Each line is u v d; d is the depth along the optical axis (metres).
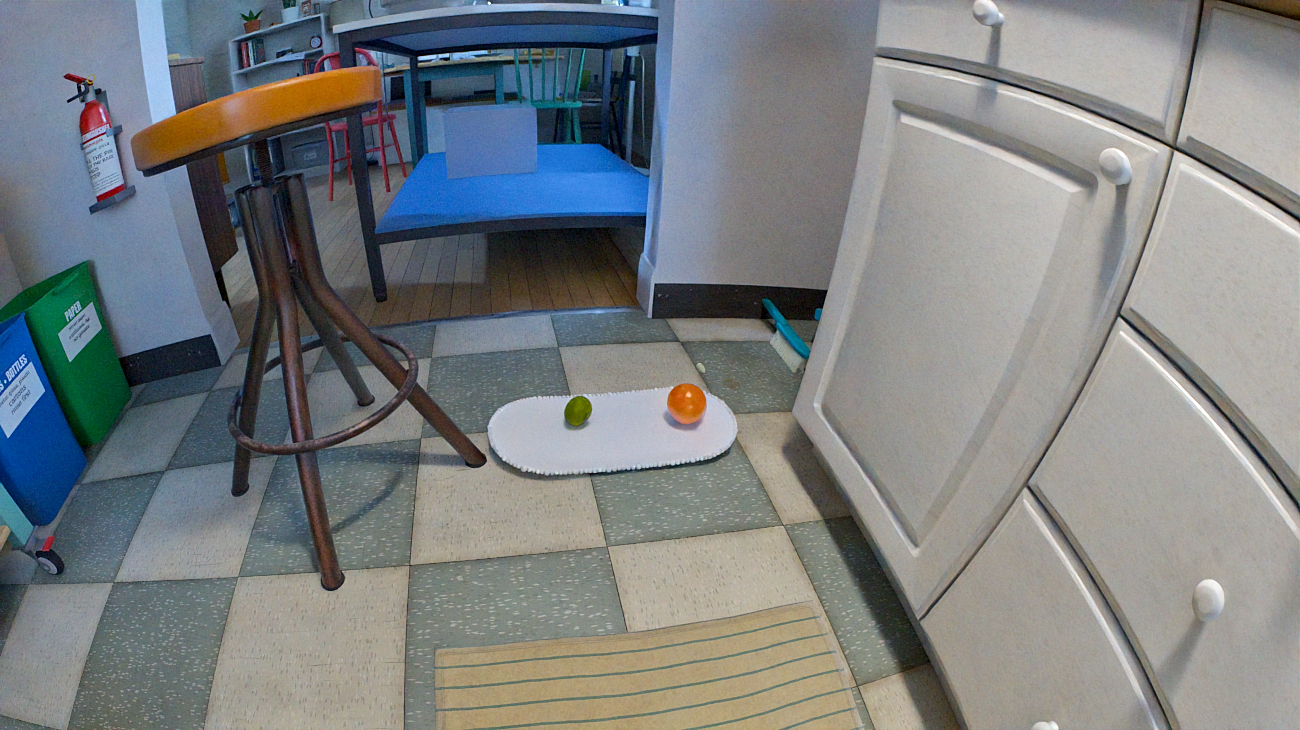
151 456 0.962
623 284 1.515
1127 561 0.265
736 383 1.136
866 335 0.638
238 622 0.687
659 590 0.751
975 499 0.470
